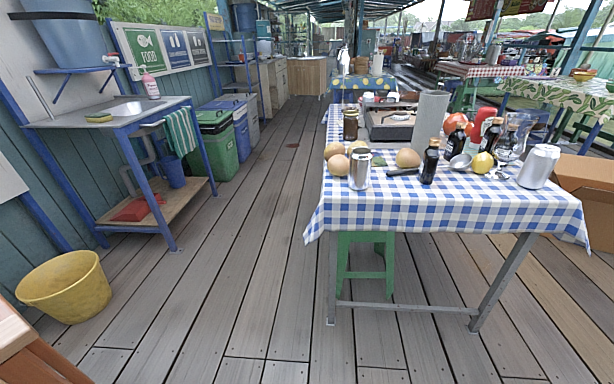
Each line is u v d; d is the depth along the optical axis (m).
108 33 1.659
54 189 1.356
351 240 1.081
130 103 1.553
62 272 1.239
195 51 2.558
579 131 2.842
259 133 3.208
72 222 1.454
